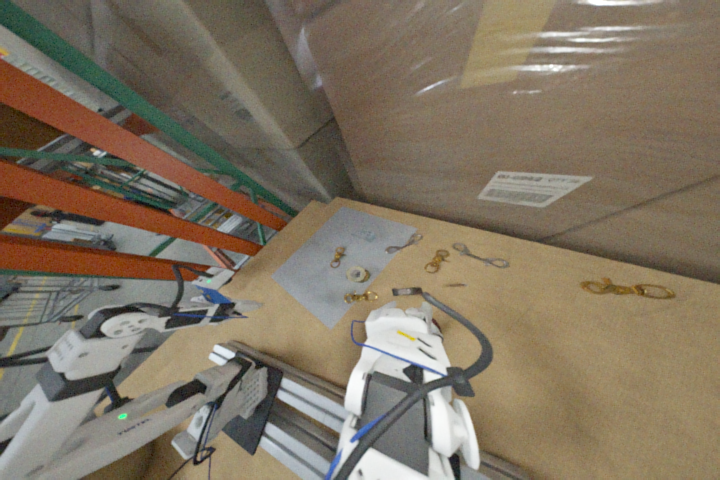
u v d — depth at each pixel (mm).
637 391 189
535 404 207
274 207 995
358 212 486
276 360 335
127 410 168
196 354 411
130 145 269
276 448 238
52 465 119
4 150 257
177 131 370
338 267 408
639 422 179
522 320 252
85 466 127
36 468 108
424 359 100
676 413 175
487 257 313
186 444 210
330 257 433
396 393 77
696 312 204
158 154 295
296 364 323
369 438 63
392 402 74
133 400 177
